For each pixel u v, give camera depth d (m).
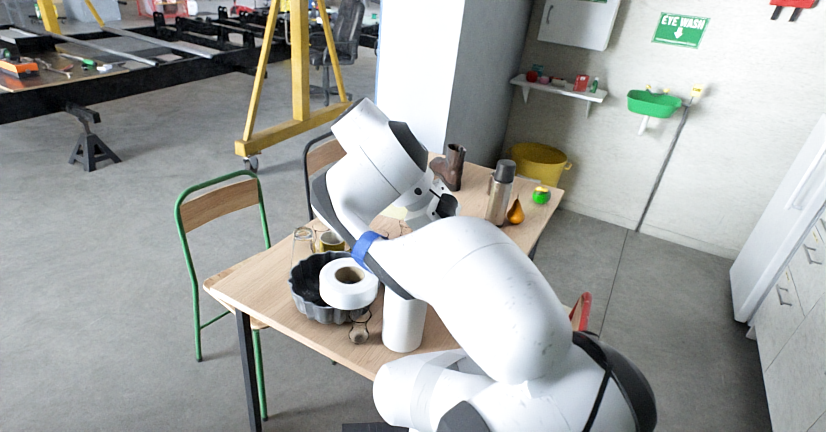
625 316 2.570
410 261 0.501
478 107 2.811
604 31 2.852
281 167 3.809
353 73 6.577
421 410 0.672
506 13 2.702
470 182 2.150
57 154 3.669
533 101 3.389
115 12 8.308
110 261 2.604
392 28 2.368
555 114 3.350
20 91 3.215
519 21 2.973
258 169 3.743
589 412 0.412
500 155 3.679
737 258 2.897
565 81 3.065
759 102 2.746
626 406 0.422
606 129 3.221
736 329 2.554
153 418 1.812
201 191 3.363
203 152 3.930
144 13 9.182
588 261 3.006
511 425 0.407
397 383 0.706
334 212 0.628
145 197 3.226
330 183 0.643
